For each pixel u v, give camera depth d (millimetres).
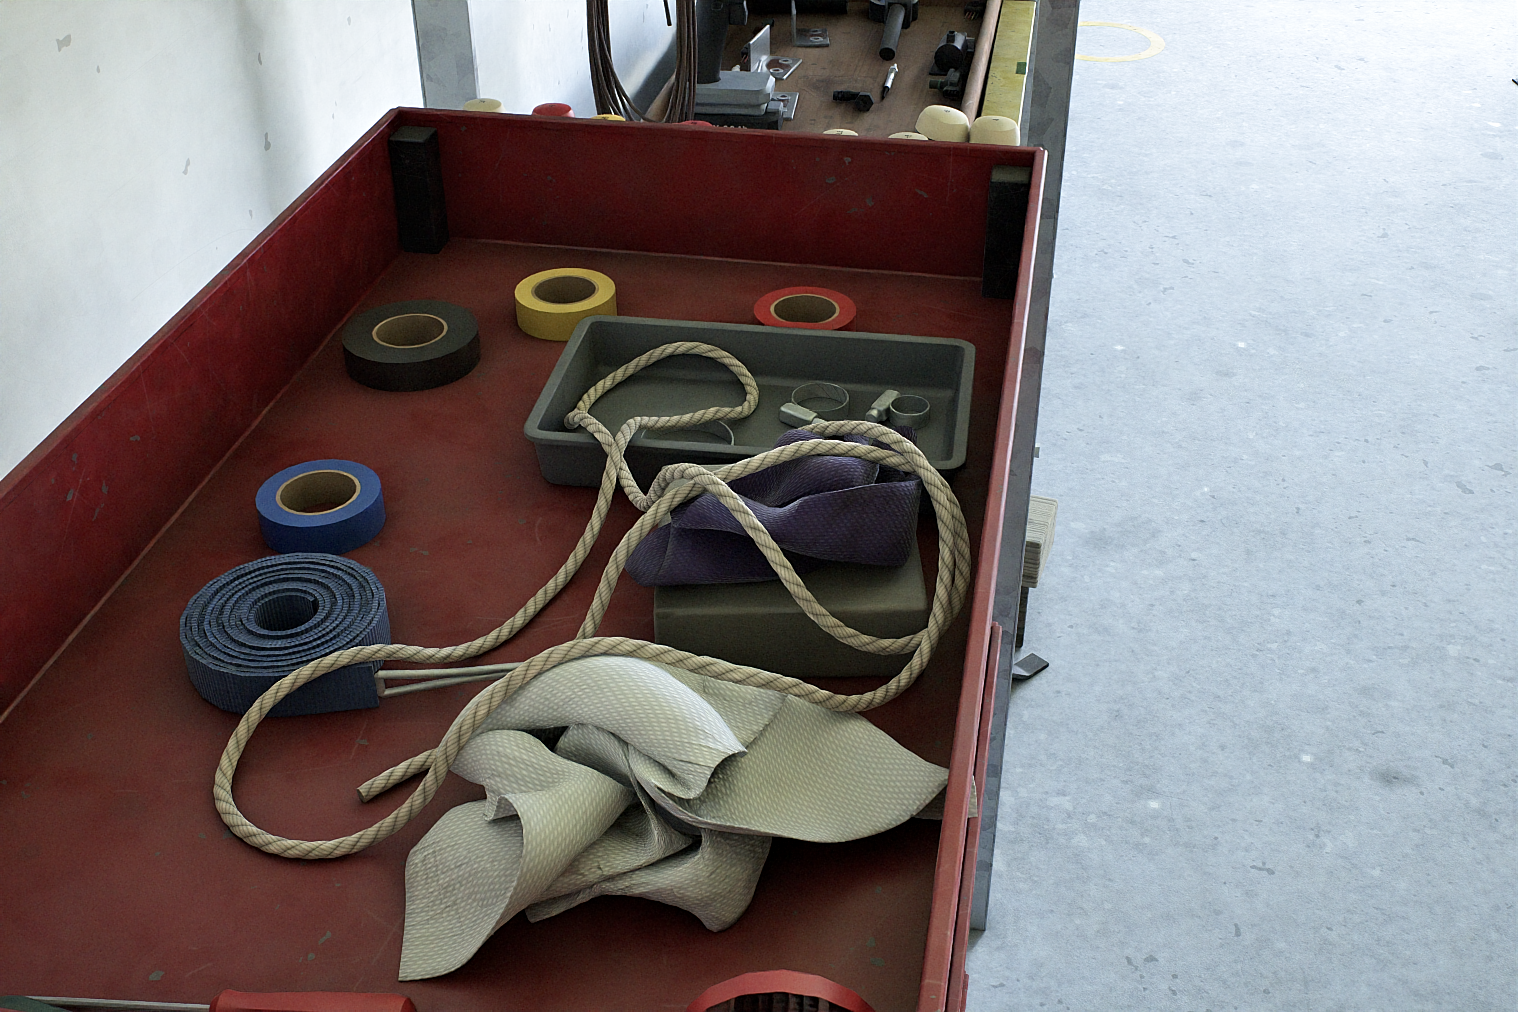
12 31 946
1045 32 1246
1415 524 2410
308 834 665
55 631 759
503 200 1112
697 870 605
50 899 637
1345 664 2146
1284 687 2109
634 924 624
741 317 1036
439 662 739
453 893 620
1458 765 1987
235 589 761
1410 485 2496
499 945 616
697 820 598
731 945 616
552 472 869
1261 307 2985
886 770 662
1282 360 2821
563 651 642
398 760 700
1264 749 2012
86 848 659
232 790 686
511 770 625
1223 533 2394
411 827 668
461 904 618
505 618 782
